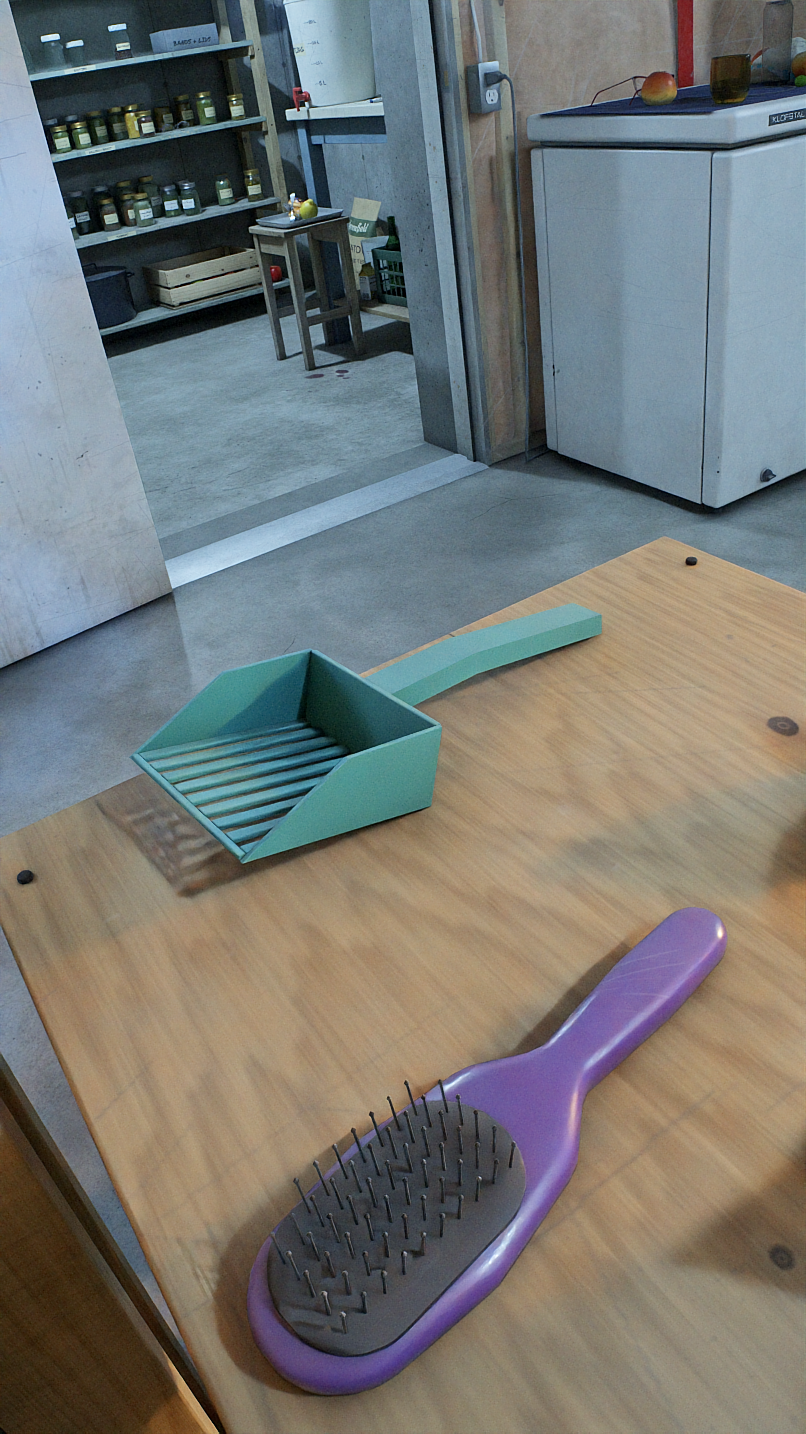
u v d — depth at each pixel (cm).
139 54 425.8
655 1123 34.9
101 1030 41.5
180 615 228.3
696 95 221.1
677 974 38.1
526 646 57.8
